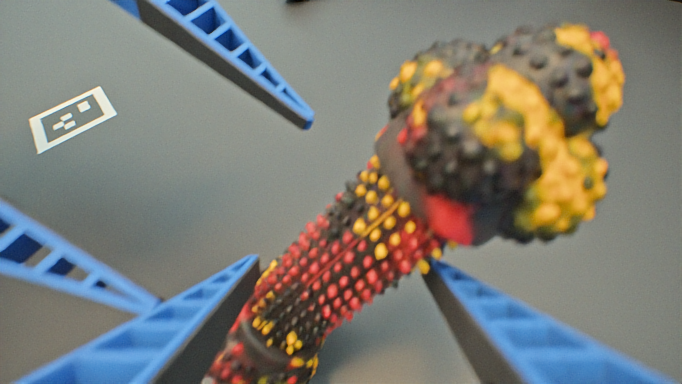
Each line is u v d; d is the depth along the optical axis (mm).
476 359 71
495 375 62
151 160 294
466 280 97
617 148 234
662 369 151
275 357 119
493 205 65
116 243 240
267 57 385
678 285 172
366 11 427
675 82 268
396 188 76
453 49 75
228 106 332
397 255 86
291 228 227
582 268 184
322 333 118
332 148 273
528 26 71
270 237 225
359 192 91
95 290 83
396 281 96
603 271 182
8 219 81
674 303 167
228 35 132
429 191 69
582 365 58
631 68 286
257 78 126
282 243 221
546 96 59
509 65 66
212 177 270
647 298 170
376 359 169
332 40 390
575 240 195
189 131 314
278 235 225
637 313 166
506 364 58
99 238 245
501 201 65
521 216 68
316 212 233
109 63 431
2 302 221
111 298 83
